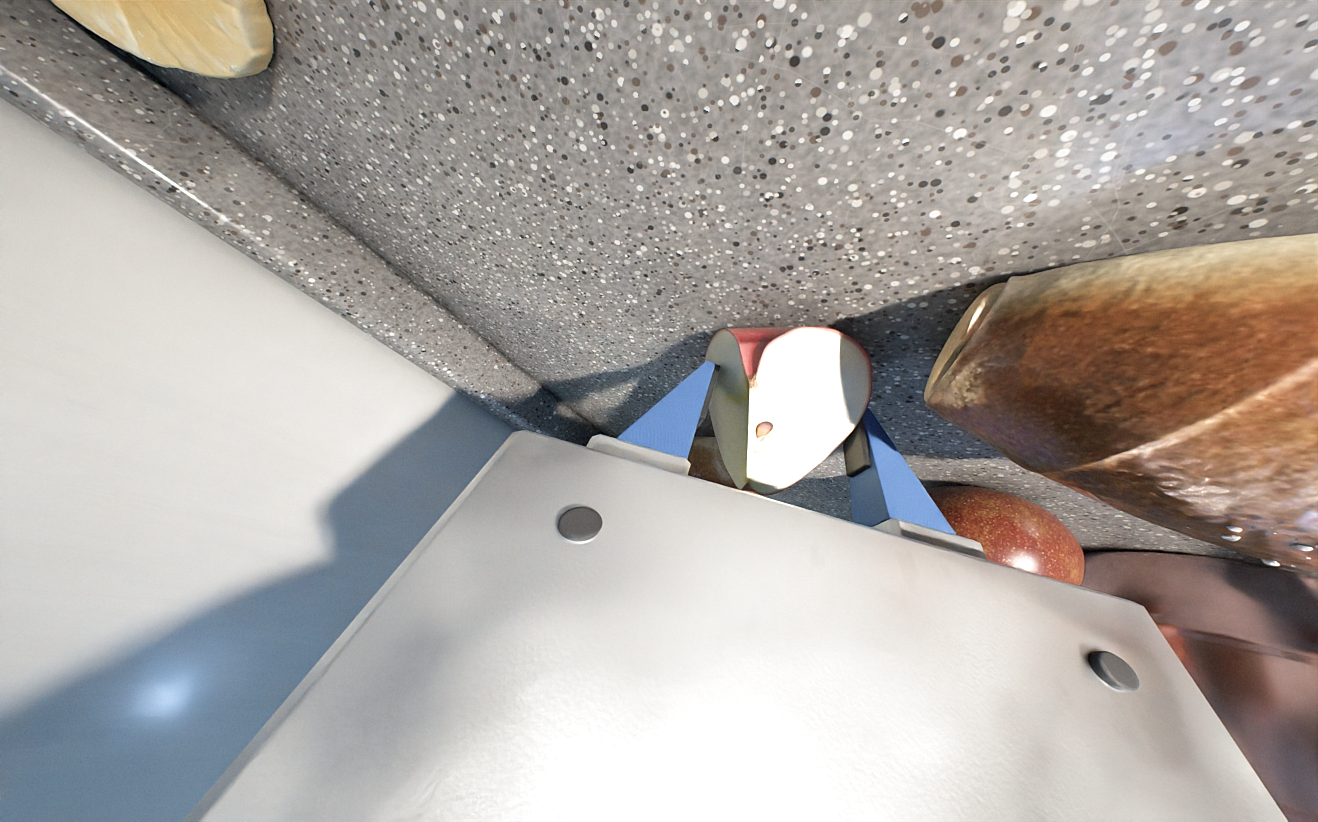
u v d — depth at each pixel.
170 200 0.133
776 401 0.123
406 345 0.188
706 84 0.080
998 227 0.086
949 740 0.051
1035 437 0.084
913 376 0.135
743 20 0.070
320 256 0.160
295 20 0.096
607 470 0.069
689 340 0.158
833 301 0.118
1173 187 0.071
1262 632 0.148
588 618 0.051
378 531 0.197
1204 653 0.151
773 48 0.072
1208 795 0.053
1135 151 0.069
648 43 0.078
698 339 0.156
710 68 0.078
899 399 0.148
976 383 0.090
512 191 0.121
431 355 0.196
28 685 0.124
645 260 0.128
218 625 0.155
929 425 0.156
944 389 0.100
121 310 0.133
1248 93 0.059
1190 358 0.063
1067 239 0.084
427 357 0.195
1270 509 0.064
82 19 0.106
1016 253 0.090
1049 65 0.063
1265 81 0.058
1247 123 0.062
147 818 0.144
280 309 0.164
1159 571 0.176
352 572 0.189
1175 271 0.068
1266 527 0.066
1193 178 0.069
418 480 0.210
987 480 0.178
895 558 0.070
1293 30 0.053
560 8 0.077
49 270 0.123
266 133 0.134
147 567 0.141
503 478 0.063
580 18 0.078
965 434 0.154
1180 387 0.064
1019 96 0.067
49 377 0.124
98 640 0.134
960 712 0.054
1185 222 0.075
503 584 0.052
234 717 0.161
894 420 0.161
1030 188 0.078
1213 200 0.071
